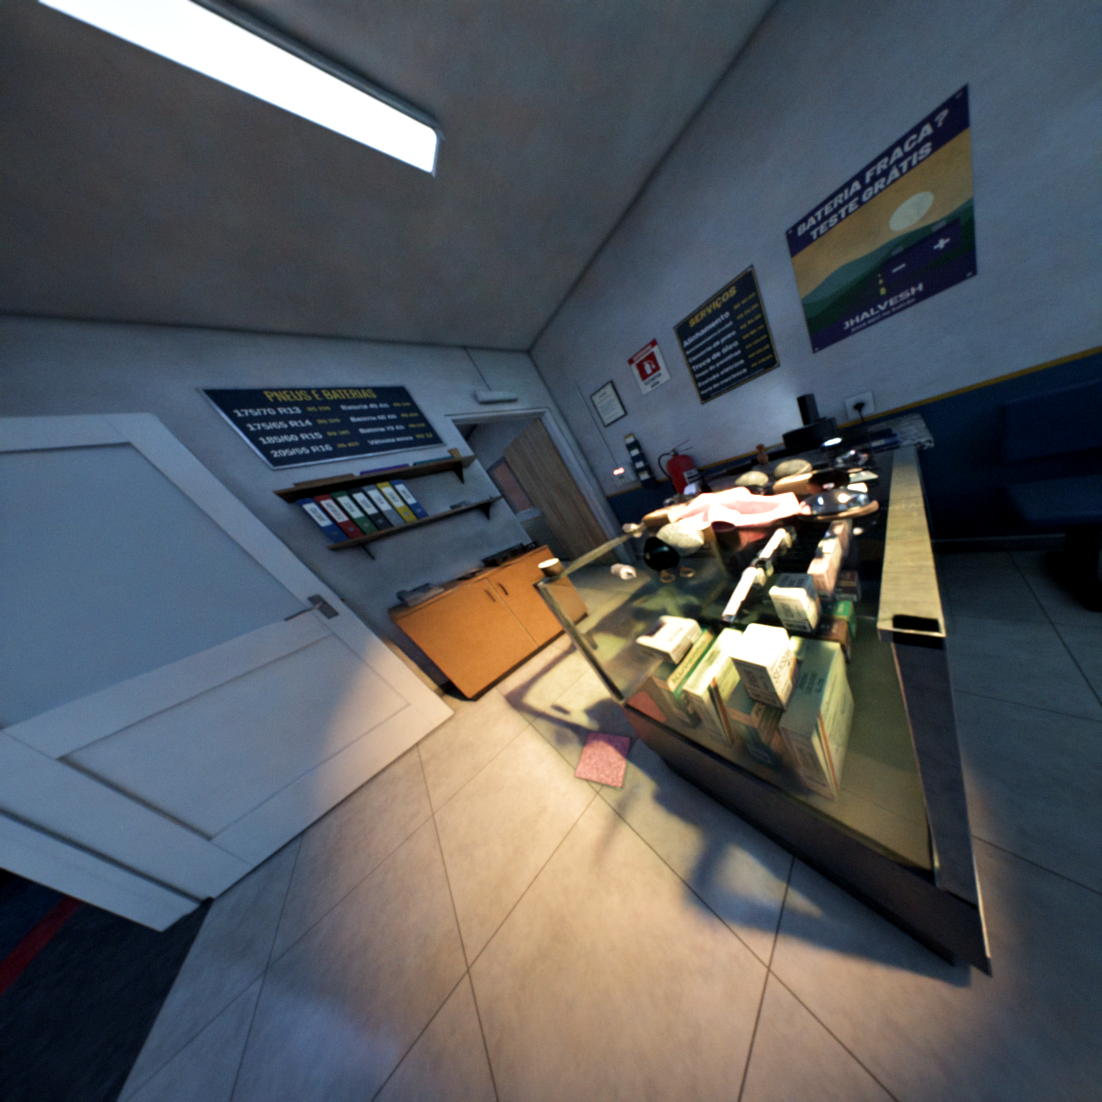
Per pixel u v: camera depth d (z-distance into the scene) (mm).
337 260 1121
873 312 1063
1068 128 710
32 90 598
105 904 820
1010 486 1011
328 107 725
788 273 1142
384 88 754
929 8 730
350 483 1340
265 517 1263
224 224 905
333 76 696
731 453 1694
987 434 1060
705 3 805
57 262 858
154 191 789
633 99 956
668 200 1240
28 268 849
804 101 910
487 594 1529
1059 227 781
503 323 1818
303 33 641
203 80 654
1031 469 1042
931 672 192
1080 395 855
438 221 1111
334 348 1471
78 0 513
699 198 1178
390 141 822
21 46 554
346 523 1278
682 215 1239
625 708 741
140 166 740
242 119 724
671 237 1304
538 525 3902
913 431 778
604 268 1553
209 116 703
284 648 1074
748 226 1137
